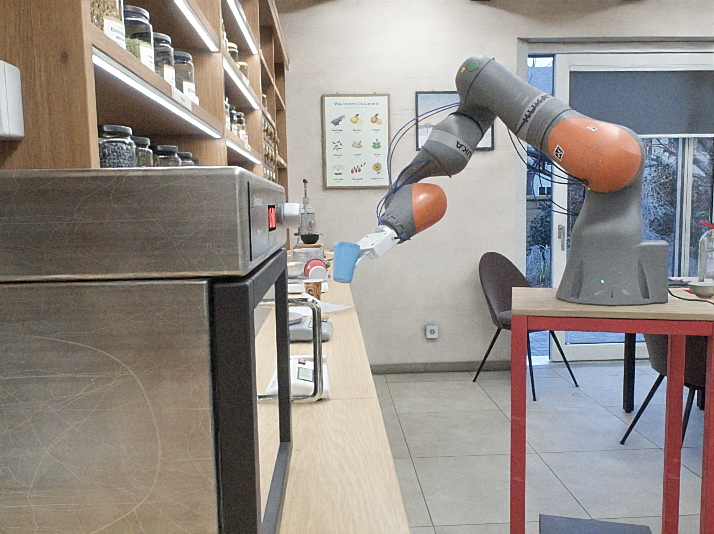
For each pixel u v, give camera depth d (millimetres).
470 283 4160
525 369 1426
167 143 1556
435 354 4198
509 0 3982
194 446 338
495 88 1584
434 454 2815
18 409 331
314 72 3968
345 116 3991
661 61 4210
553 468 2642
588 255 1474
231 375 335
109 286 327
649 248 1463
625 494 2395
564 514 2250
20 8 660
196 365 334
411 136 4040
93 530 340
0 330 327
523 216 4194
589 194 1558
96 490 338
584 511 2269
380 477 607
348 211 4070
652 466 2644
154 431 336
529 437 2999
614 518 2218
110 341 330
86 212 323
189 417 336
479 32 3993
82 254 325
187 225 326
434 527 2176
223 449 339
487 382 3941
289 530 510
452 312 4174
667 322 1337
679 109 4264
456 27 3983
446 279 4149
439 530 2156
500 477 2565
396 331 4168
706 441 1350
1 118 631
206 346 333
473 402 3547
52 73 669
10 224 321
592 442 2921
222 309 331
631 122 4258
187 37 1437
